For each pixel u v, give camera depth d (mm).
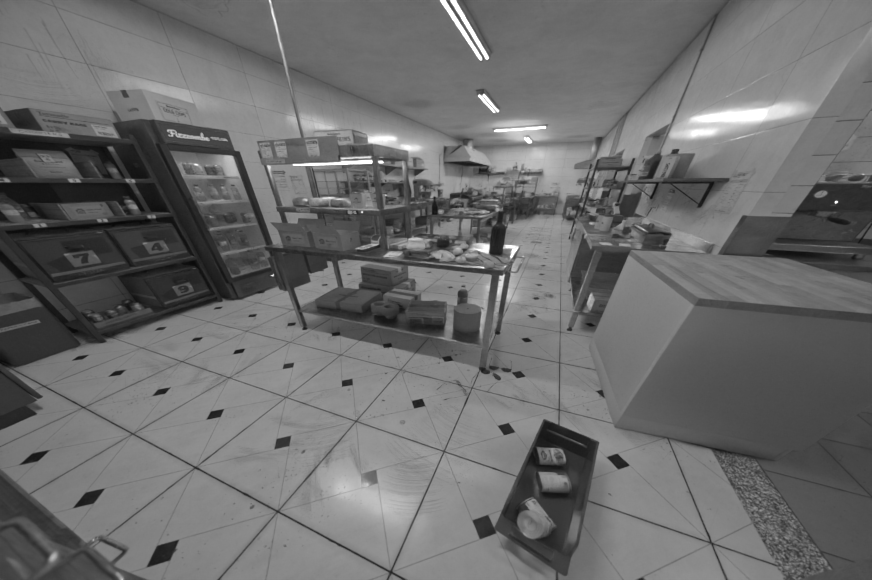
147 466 1131
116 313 2110
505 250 1545
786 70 1305
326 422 1337
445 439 1246
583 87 3958
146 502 1002
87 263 1879
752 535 902
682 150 2285
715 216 1586
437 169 7671
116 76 2082
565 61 3115
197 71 2505
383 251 1615
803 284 995
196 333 2143
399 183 5745
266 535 907
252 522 942
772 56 1433
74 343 1953
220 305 2640
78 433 1282
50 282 1739
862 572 644
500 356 1844
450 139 8018
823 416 976
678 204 2108
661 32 2524
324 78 3587
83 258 1858
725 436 1148
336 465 1132
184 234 2321
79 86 1940
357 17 2280
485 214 3718
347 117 4255
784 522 936
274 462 1145
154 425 1324
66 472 1108
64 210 1785
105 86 2045
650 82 3771
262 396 1503
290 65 3193
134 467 1127
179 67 2390
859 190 1271
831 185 1293
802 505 986
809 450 1188
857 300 858
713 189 1676
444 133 7502
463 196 8820
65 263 1792
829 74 1066
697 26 2429
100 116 2056
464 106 4903
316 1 2079
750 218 1321
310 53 2903
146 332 2161
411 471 1107
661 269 1178
